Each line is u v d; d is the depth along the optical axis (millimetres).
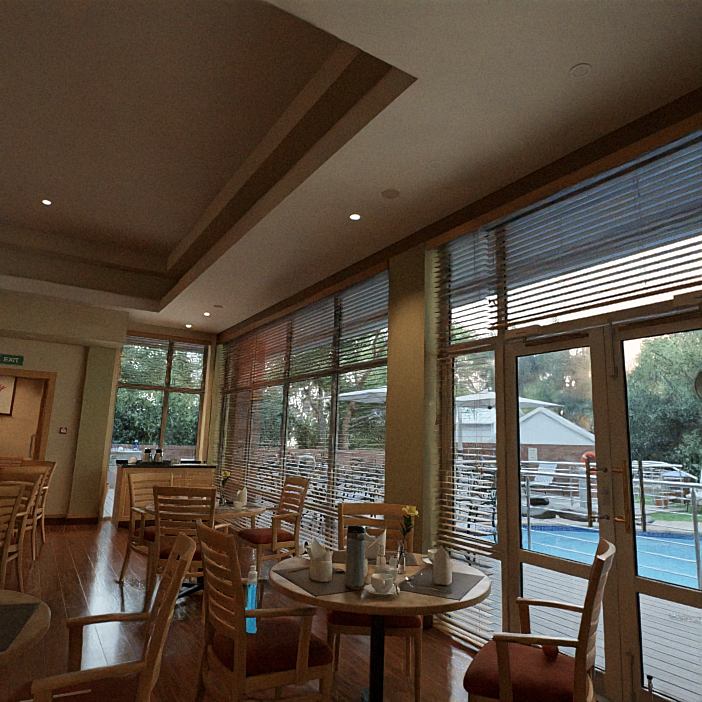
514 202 3443
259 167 4631
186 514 3801
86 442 7569
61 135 4669
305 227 4353
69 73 3852
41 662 2923
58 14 3302
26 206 6179
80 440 7531
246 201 5307
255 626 2244
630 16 2110
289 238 4603
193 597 4238
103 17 3318
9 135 4690
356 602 1958
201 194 5739
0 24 3393
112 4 3214
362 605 1927
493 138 2998
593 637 1884
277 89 3967
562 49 2303
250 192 5109
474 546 3614
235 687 1927
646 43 2248
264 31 3400
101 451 7660
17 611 1711
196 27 3382
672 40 2224
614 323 2985
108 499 10313
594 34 2211
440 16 2150
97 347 7829
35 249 6904
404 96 2661
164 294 7937
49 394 7471
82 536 6542
